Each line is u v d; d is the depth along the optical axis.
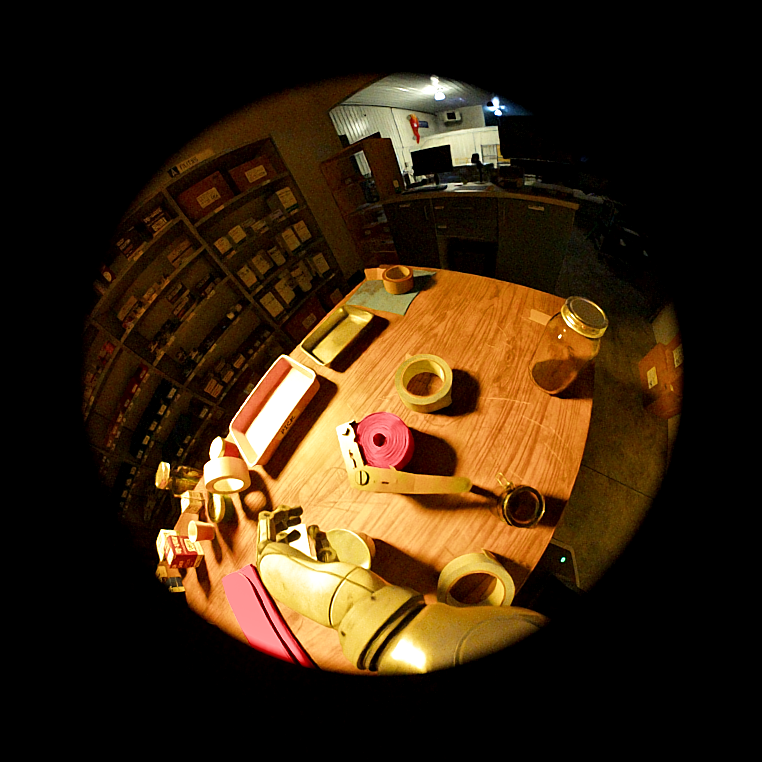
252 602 0.184
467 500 0.255
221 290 1.348
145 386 0.995
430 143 6.311
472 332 0.427
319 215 1.754
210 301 1.305
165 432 1.224
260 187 0.903
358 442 0.304
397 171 1.427
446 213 1.245
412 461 0.320
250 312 1.667
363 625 0.050
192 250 0.881
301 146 1.126
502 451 0.277
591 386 0.260
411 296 0.566
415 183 4.701
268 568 0.089
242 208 1.129
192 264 1.003
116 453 0.613
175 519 1.080
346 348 0.501
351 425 0.327
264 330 1.589
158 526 0.888
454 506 0.256
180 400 1.320
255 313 1.691
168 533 0.294
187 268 0.953
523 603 0.344
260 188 0.930
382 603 0.064
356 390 0.441
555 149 1.830
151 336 0.955
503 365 0.358
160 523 0.941
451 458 0.301
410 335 0.481
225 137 0.613
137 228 0.493
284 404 0.484
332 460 0.364
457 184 1.197
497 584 0.157
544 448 0.250
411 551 0.233
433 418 0.351
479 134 4.653
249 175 0.821
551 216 0.756
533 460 0.248
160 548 0.239
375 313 0.574
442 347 0.431
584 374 0.278
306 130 1.028
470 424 0.322
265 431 0.455
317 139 1.171
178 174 0.436
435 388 0.383
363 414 0.402
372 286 0.669
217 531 0.323
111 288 0.429
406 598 0.068
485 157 5.633
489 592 0.155
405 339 0.479
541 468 0.236
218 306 1.384
